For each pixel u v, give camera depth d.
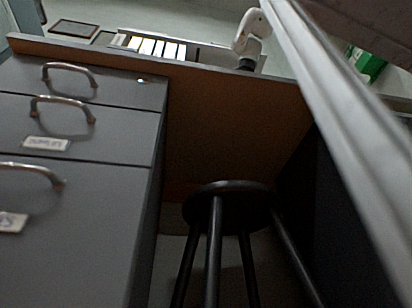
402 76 0.889
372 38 0.509
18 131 0.435
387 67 0.959
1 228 0.321
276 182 0.927
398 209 0.142
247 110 0.753
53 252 0.316
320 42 0.254
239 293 0.836
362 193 0.159
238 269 0.890
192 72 0.649
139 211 0.376
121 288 0.303
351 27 0.491
